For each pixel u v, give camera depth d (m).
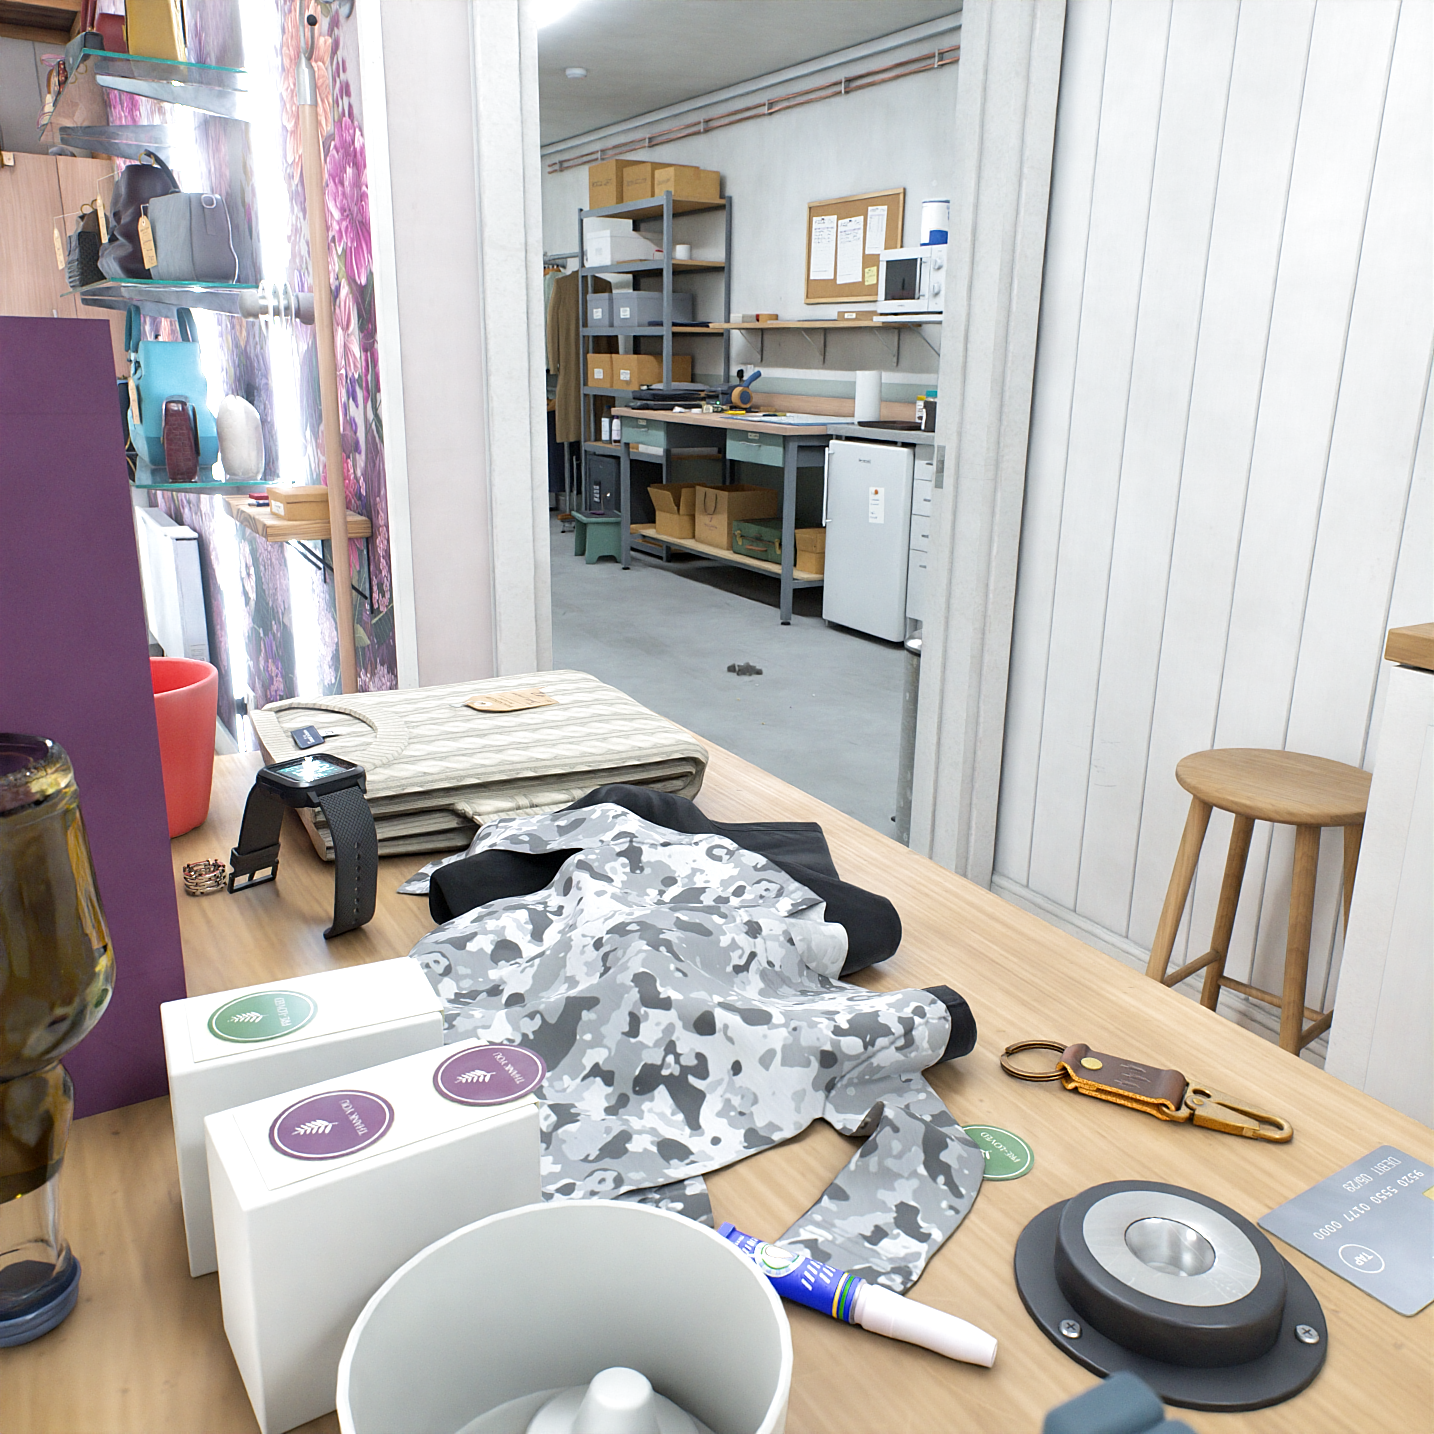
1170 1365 0.384
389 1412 0.328
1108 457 2.397
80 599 0.456
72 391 0.439
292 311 2.105
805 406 6.780
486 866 0.671
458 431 1.981
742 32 5.824
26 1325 0.384
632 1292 0.363
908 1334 0.390
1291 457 2.068
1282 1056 0.560
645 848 0.661
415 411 1.940
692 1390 0.360
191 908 0.686
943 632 2.683
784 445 5.674
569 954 0.561
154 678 0.824
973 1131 0.500
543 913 0.628
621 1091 0.504
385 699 0.916
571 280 8.268
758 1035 0.504
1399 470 1.917
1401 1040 1.614
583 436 8.332
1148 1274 0.399
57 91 2.615
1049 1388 0.378
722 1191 0.462
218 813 0.824
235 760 0.929
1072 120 2.374
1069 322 2.439
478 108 1.868
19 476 0.437
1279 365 2.066
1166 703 2.350
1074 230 2.401
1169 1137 0.500
